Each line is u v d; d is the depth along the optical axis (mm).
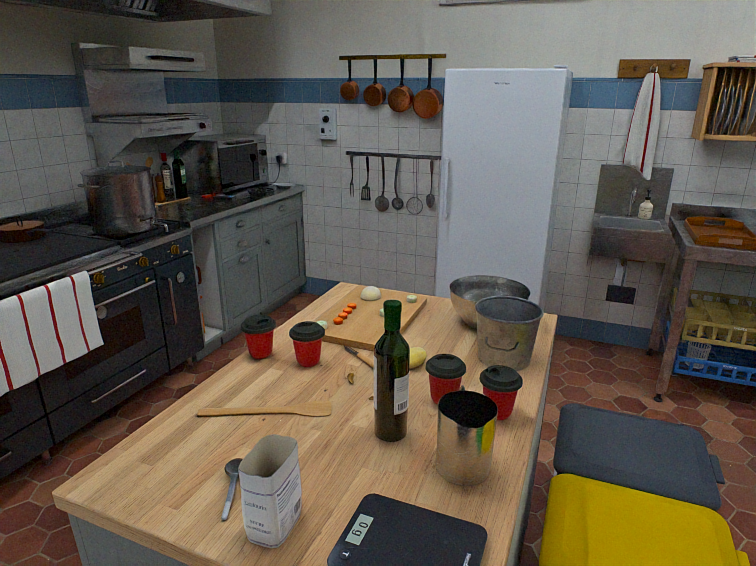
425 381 1294
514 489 942
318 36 3533
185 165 3578
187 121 3118
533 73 2494
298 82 3694
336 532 848
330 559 777
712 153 2877
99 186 2469
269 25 3643
